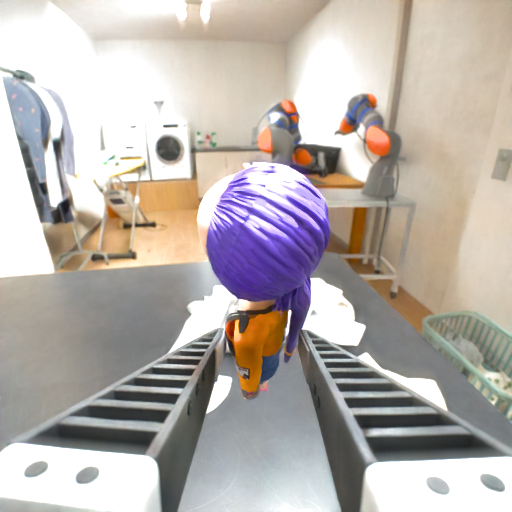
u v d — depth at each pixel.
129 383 0.091
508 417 1.146
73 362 0.527
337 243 3.321
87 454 0.055
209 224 0.085
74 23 3.325
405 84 2.109
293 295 0.110
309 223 0.080
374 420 0.072
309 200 0.083
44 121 1.596
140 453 0.065
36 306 0.695
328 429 0.086
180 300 0.725
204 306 0.657
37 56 2.492
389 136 1.873
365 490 0.053
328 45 3.101
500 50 1.372
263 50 4.546
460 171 1.719
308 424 0.416
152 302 0.716
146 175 4.450
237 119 4.924
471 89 1.573
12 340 0.578
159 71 4.428
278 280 0.084
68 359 0.534
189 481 0.345
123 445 0.065
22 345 0.565
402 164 2.250
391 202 1.930
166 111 4.686
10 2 2.078
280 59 4.641
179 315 0.667
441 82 1.778
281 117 2.044
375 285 2.442
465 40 1.562
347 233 3.101
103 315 0.665
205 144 4.571
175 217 4.298
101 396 0.079
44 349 0.557
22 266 1.272
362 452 0.057
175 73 4.478
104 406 0.075
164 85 4.522
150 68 4.388
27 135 1.522
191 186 4.549
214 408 0.441
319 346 0.128
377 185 1.992
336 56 2.953
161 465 0.058
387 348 0.561
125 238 3.508
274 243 0.077
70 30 3.210
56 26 2.861
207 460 0.369
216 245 0.081
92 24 3.446
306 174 3.014
